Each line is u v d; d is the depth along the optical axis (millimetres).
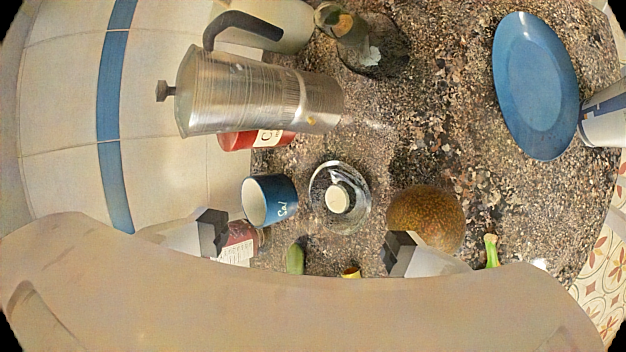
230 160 453
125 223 303
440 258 72
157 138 319
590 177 71
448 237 139
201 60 142
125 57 218
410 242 85
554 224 107
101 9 134
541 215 120
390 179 246
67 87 148
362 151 270
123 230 301
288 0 240
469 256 181
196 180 406
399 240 87
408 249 83
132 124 274
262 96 194
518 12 86
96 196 246
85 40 140
